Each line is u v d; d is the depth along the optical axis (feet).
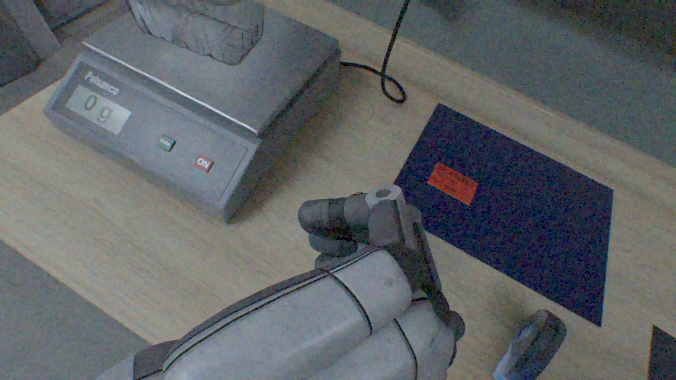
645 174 1.947
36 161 1.577
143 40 1.600
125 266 1.404
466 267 1.638
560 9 1.634
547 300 1.615
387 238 0.332
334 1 2.180
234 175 1.454
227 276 1.446
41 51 5.615
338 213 0.435
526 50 1.840
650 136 1.847
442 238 1.688
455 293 1.563
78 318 3.887
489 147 2.056
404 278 0.292
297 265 1.517
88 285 1.346
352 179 1.796
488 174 1.946
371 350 0.289
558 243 1.779
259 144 1.472
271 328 0.260
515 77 1.973
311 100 1.805
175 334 1.307
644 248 1.860
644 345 1.574
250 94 1.529
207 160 1.458
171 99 1.521
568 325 1.568
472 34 1.916
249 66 1.619
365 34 2.173
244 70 1.600
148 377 0.250
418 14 1.982
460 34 1.948
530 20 1.729
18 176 1.527
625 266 1.781
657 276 1.780
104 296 1.335
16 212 1.446
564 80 1.856
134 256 1.429
